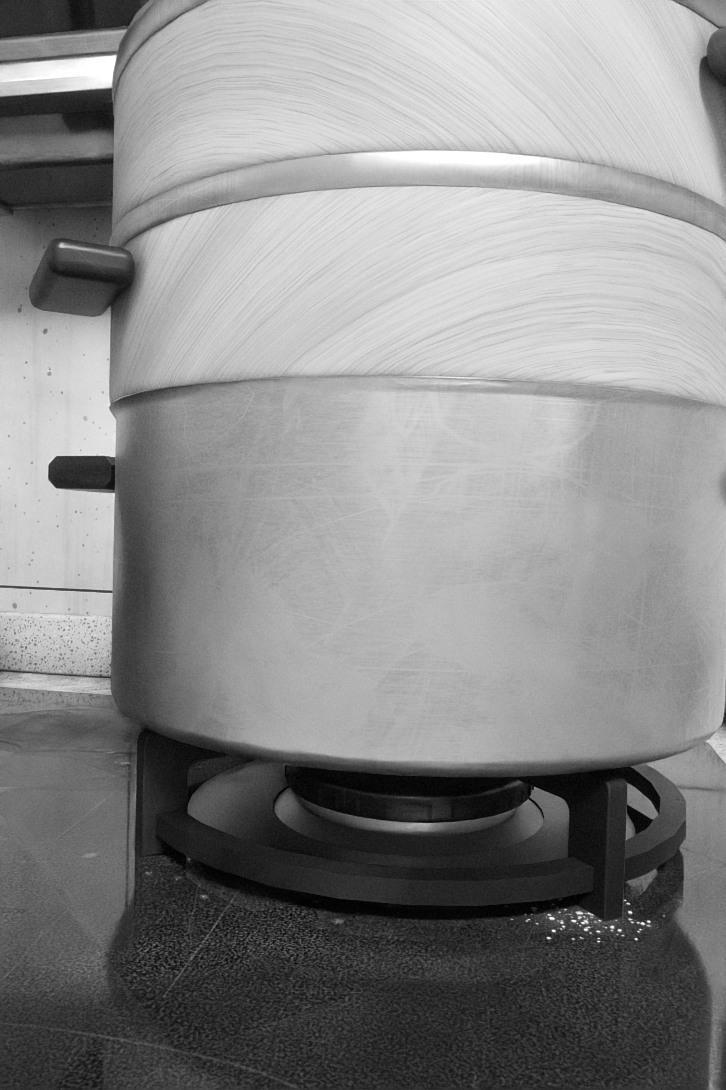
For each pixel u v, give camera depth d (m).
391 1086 0.196
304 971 0.245
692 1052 0.212
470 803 0.337
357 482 0.257
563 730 0.263
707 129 0.278
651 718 0.278
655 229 0.266
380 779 0.345
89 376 0.725
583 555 0.263
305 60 0.256
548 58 0.250
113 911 0.278
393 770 0.259
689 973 0.250
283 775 0.425
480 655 0.257
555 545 0.260
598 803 0.283
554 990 0.239
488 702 0.258
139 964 0.246
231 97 0.267
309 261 0.257
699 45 0.273
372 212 0.251
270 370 0.262
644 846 0.305
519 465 0.256
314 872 0.277
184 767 0.329
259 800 0.387
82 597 0.731
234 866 0.290
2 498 0.744
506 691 0.258
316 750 0.263
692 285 0.276
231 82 0.267
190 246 0.278
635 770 0.401
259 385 0.265
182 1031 0.215
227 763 0.449
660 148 0.265
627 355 0.263
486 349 0.251
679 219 0.271
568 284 0.255
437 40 0.248
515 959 0.255
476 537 0.256
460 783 0.343
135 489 0.310
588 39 0.253
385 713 0.258
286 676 0.265
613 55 0.256
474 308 0.250
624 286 0.261
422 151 0.248
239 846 0.294
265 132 0.261
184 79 0.279
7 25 0.558
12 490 0.742
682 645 0.287
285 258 0.260
